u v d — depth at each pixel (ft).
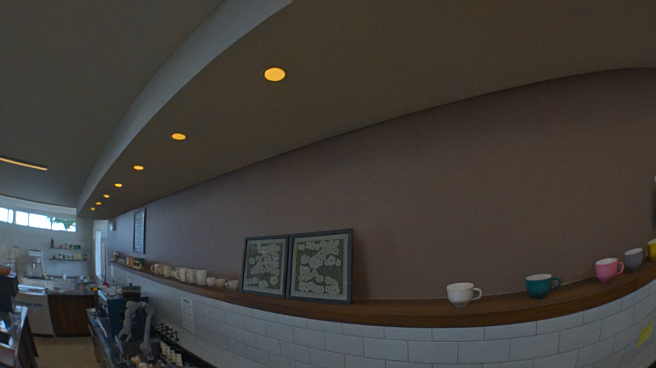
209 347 4.949
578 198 1.947
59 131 3.795
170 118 2.784
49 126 3.458
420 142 3.120
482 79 2.409
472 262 2.550
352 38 1.871
